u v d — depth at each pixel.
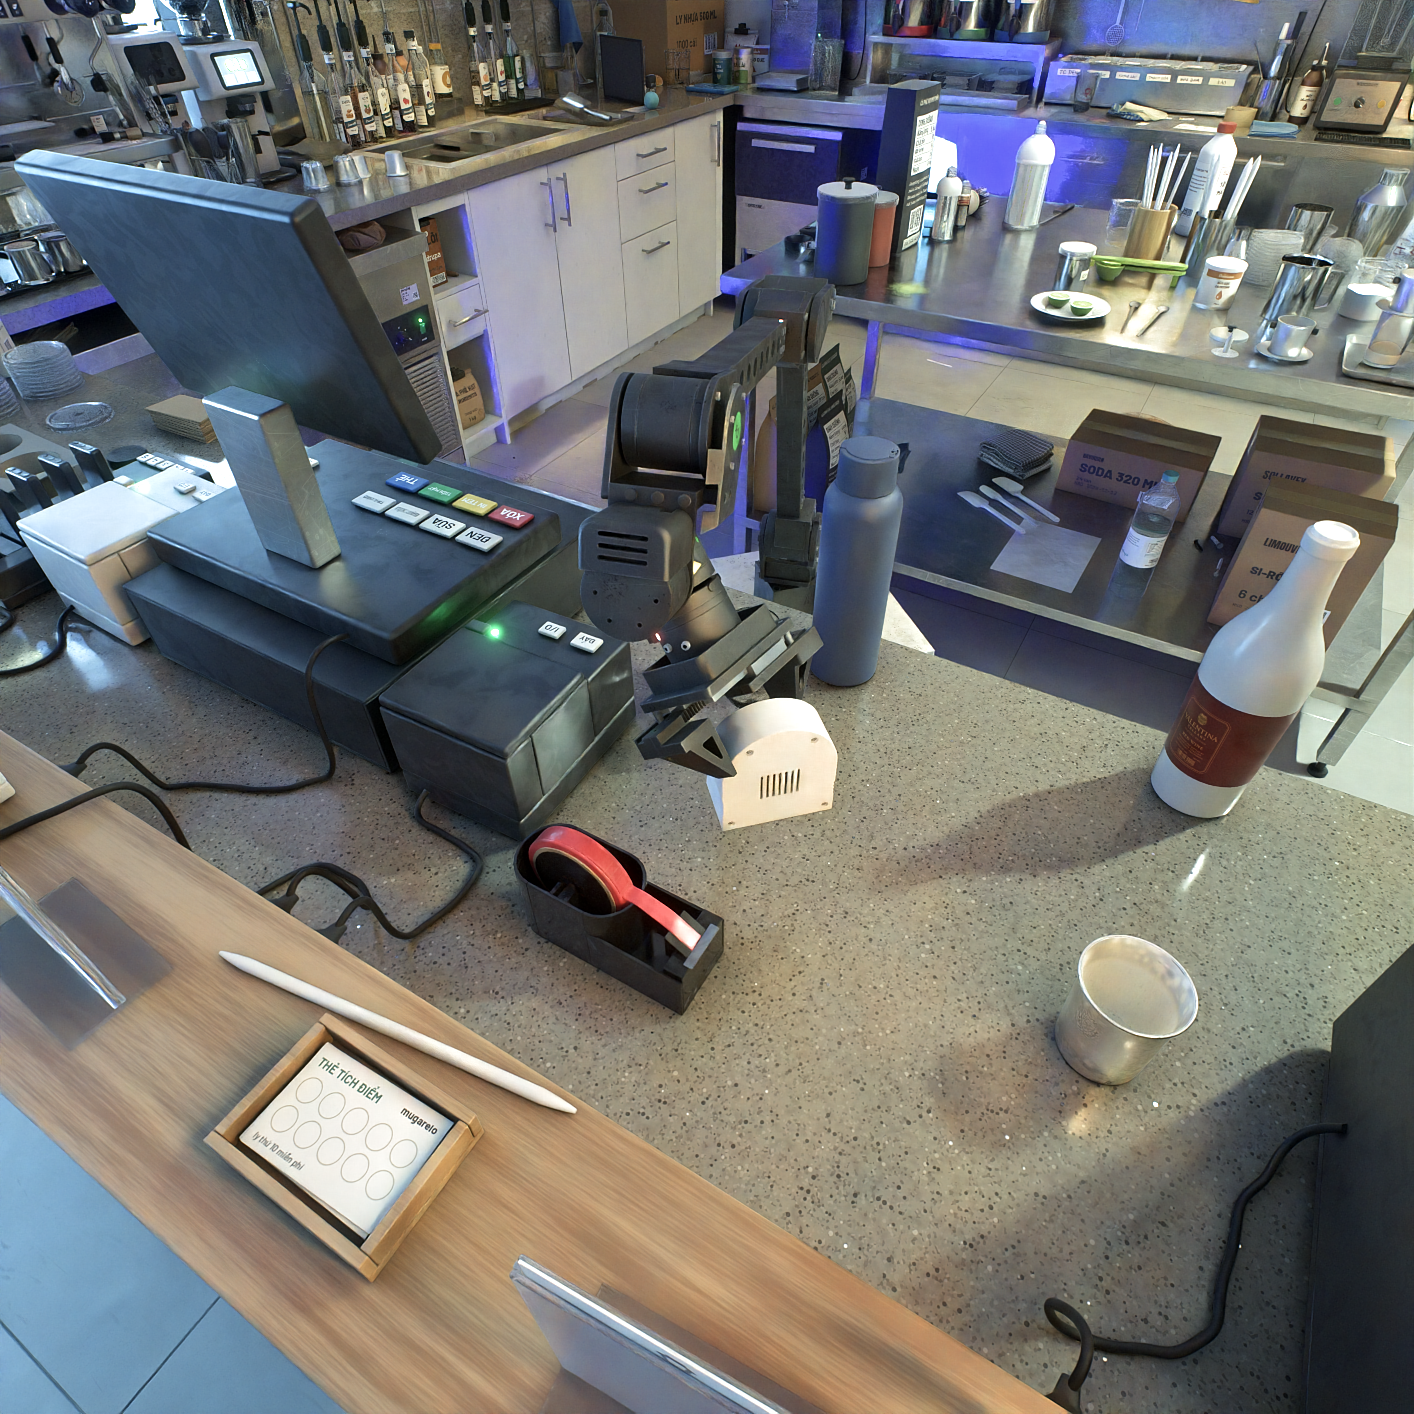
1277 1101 0.608
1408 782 2.016
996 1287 0.529
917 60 3.862
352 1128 0.417
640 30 3.945
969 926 0.714
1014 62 3.689
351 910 0.628
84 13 1.902
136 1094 0.445
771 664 0.591
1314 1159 0.580
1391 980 0.565
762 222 3.995
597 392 3.649
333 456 1.026
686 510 0.527
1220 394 3.568
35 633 1.013
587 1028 0.652
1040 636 2.424
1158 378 3.649
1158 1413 0.484
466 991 0.675
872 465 0.762
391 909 0.731
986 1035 0.645
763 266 2.055
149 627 0.940
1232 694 0.701
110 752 0.869
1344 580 1.860
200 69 2.374
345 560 0.864
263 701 0.898
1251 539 1.913
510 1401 0.353
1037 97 3.500
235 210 0.601
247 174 2.463
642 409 0.522
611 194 3.326
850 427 2.747
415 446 0.739
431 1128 0.416
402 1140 0.412
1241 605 2.008
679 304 3.984
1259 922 0.714
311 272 0.613
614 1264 0.388
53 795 0.595
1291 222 1.940
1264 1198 0.563
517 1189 0.411
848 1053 0.636
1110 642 2.402
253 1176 0.396
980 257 2.091
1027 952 0.696
